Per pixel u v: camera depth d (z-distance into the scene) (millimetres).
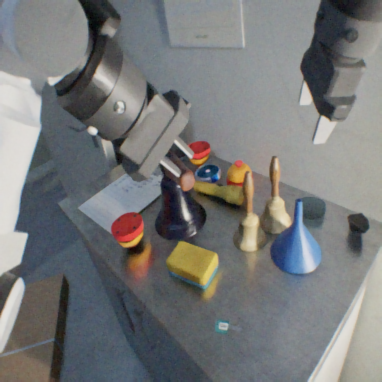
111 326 1663
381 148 580
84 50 249
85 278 1998
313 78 404
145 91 333
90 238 799
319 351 456
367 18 297
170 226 736
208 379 471
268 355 470
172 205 721
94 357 1527
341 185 691
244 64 765
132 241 700
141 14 1005
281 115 744
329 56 359
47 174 3421
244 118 847
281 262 600
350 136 623
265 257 633
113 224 727
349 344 889
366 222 601
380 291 720
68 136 1452
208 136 1010
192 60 910
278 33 653
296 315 514
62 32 232
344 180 679
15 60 294
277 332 497
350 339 850
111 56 292
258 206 770
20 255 329
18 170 280
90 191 998
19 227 2650
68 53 241
